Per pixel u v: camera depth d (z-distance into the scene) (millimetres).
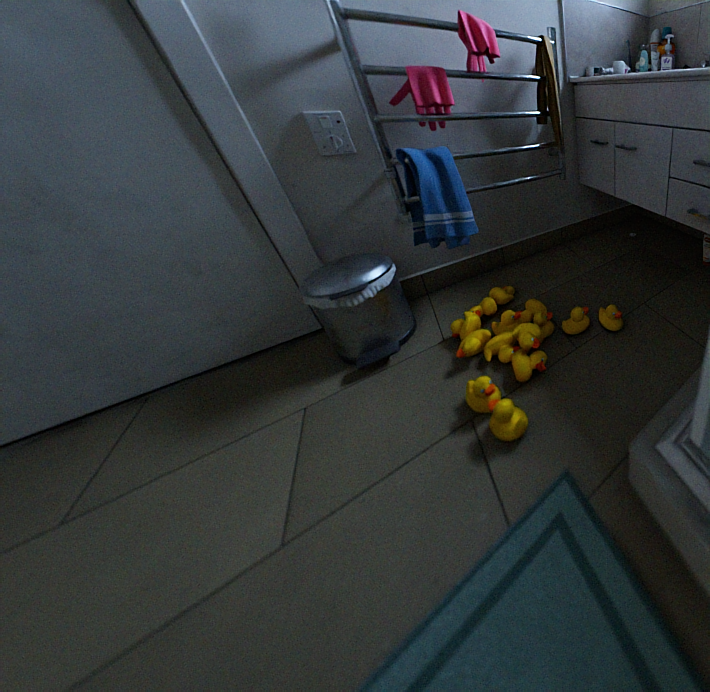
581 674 359
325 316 702
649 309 988
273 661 369
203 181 648
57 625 392
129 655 372
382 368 765
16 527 479
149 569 439
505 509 507
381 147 765
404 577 434
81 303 592
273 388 710
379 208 882
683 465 464
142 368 672
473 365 776
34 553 453
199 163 637
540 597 414
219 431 618
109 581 428
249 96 652
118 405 667
